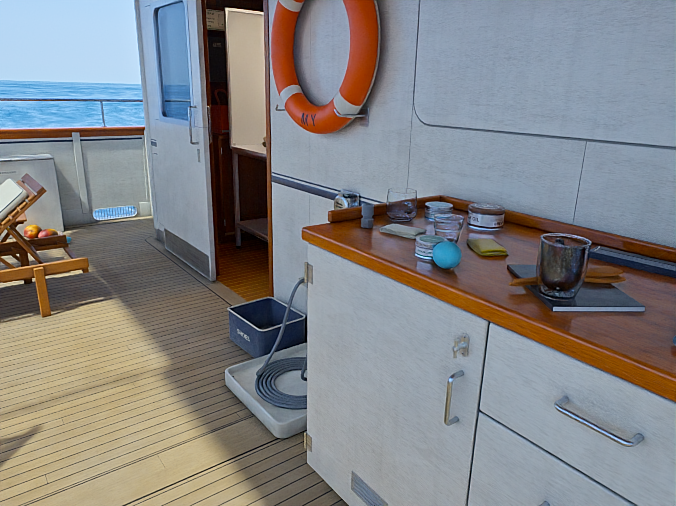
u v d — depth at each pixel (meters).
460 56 1.583
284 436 1.934
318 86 2.202
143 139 4.948
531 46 1.393
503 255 1.216
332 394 1.459
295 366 2.356
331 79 2.122
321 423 1.537
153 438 1.924
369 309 1.254
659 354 0.767
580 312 0.908
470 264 1.146
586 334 0.825
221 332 2.765
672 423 0.732
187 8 3.022
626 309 0.916
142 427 1.984
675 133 1.154
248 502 1.639
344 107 1.930
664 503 0.760
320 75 2.177
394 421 1.249
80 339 2.651
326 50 2.117
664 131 1.171
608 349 0.782
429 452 1.164
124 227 4.734
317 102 2.227
